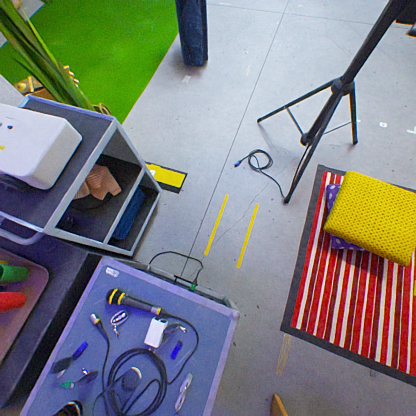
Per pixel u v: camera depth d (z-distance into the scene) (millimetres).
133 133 1673
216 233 1331
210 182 1463
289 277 1206
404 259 1025
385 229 1060
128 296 646
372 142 1476
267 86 1739
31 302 707
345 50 1817
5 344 667
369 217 1092
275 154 1502
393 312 1100
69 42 2162
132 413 565
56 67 964
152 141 1630
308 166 1448
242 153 1527
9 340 670
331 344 1073
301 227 1302
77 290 768
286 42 1912
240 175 1464
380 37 746
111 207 974
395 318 1090
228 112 1673
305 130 1555
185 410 559
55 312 697
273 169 1461
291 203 1363
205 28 1573
